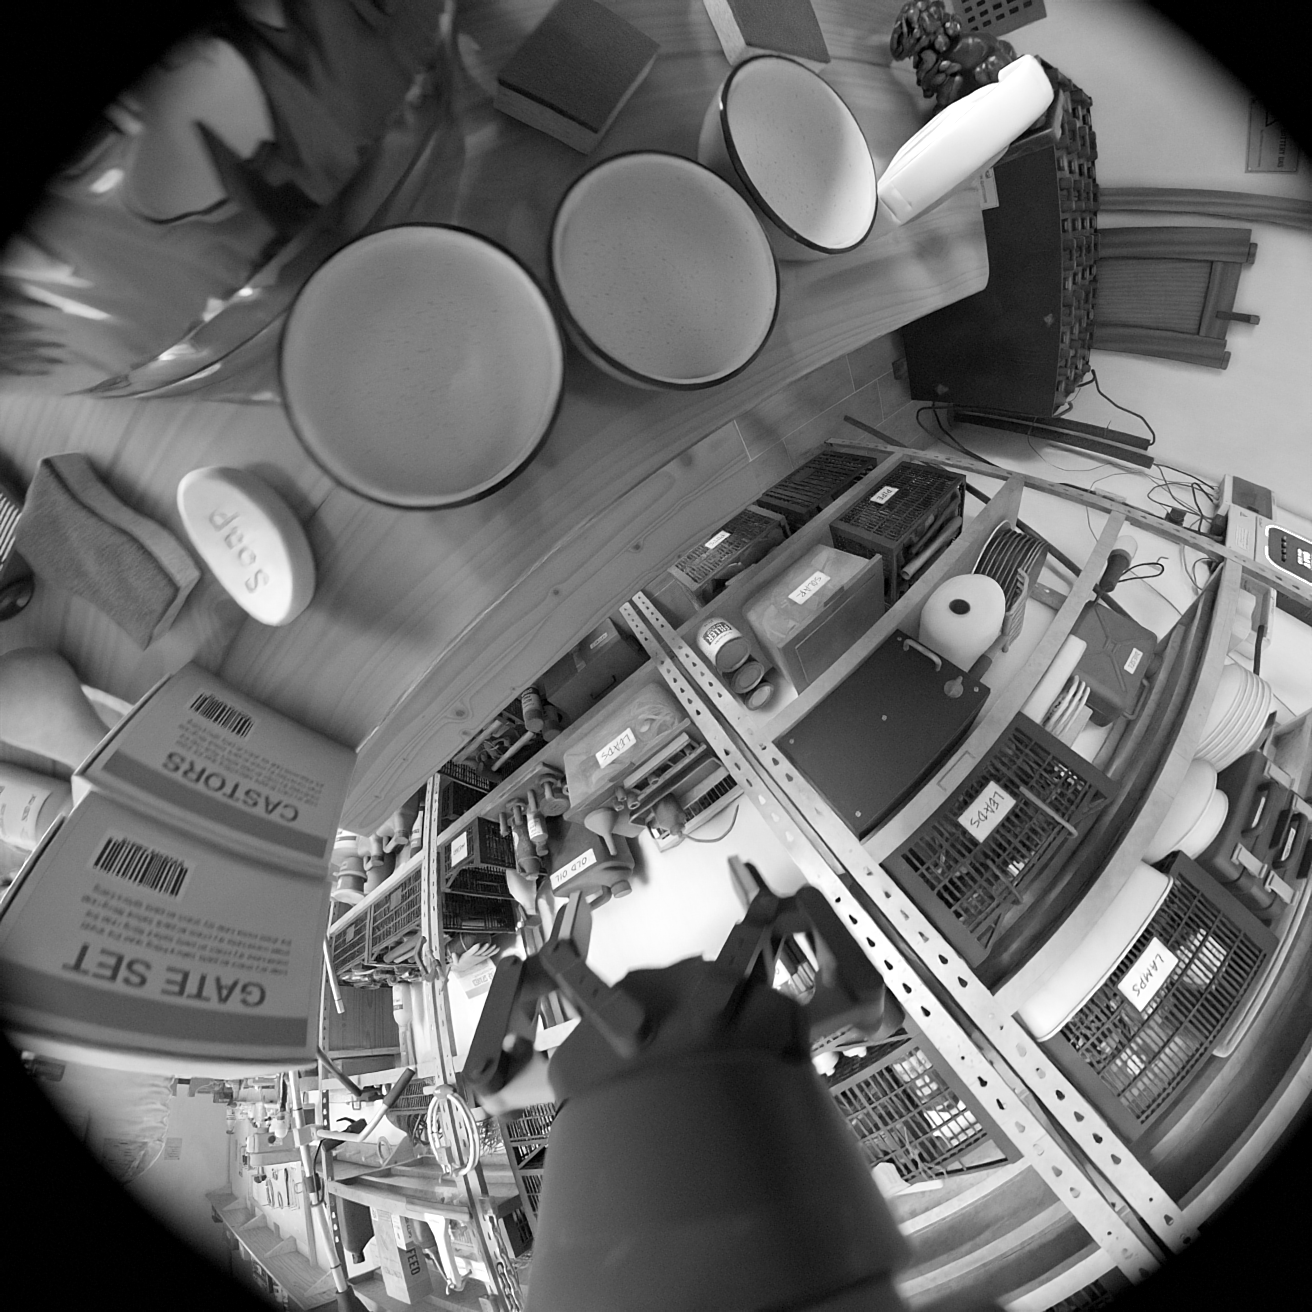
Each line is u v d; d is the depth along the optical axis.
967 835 0.356
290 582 0.115
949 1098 0.171
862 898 0.592
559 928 0.123
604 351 0.115
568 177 0.091
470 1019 0.723
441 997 0.473
